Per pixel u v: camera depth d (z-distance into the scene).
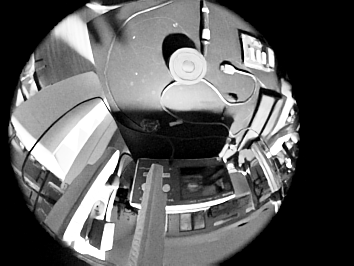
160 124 0.217
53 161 0.256
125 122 0.220
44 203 0.051
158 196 0.060
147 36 0.097
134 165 1.859
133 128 0.231
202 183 0.210
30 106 0.160
